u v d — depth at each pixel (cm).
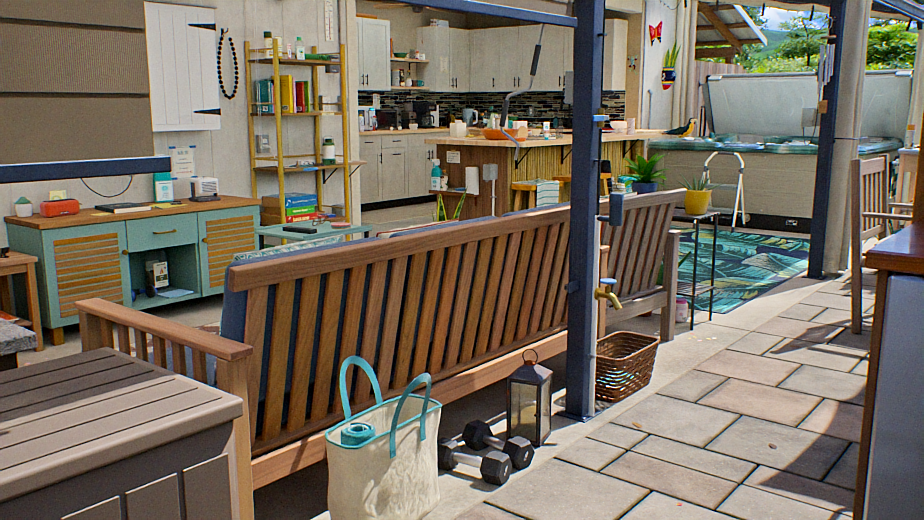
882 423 166.0
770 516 233.7
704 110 984.0
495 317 295.3
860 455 172.0
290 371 221.0
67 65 142.9
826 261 555.4
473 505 240.9
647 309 390.6
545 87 984.2
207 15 465.9
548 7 259.6
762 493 247.5
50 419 156.5
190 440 161.8
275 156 538.0
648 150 840.9
